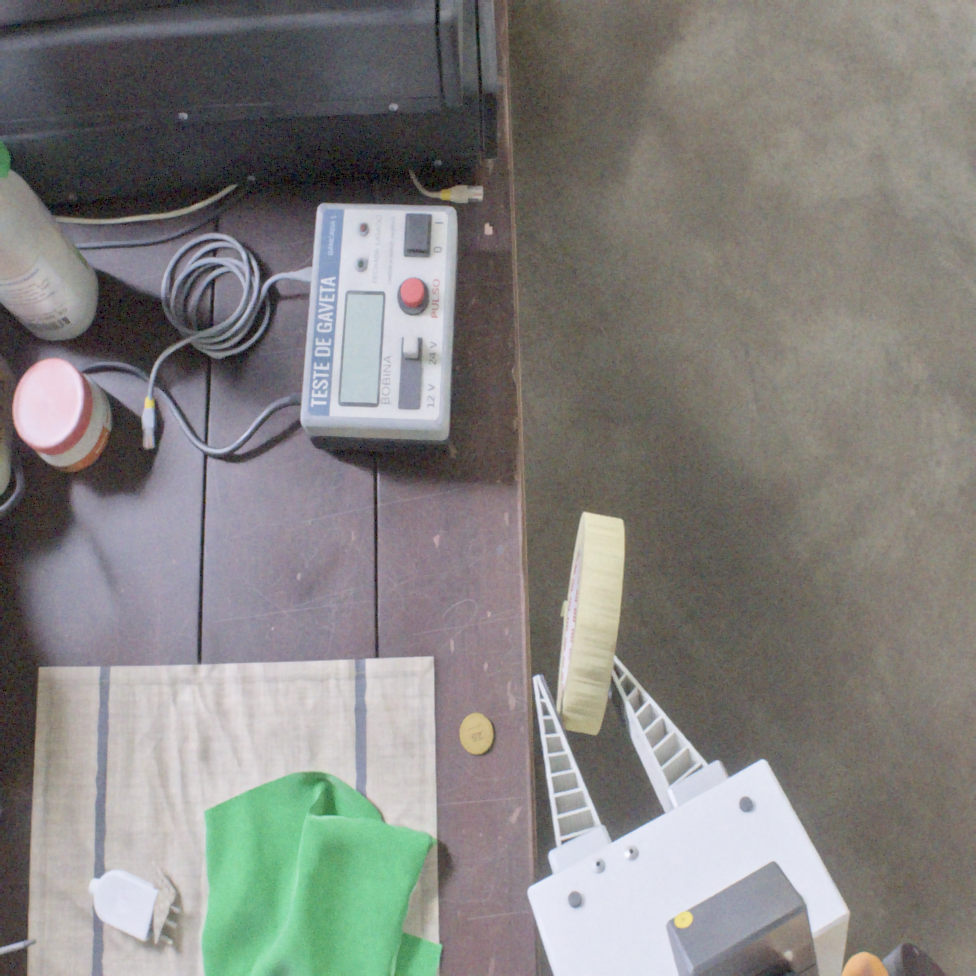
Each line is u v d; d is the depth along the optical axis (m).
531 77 1.751
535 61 1.758
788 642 1.534
